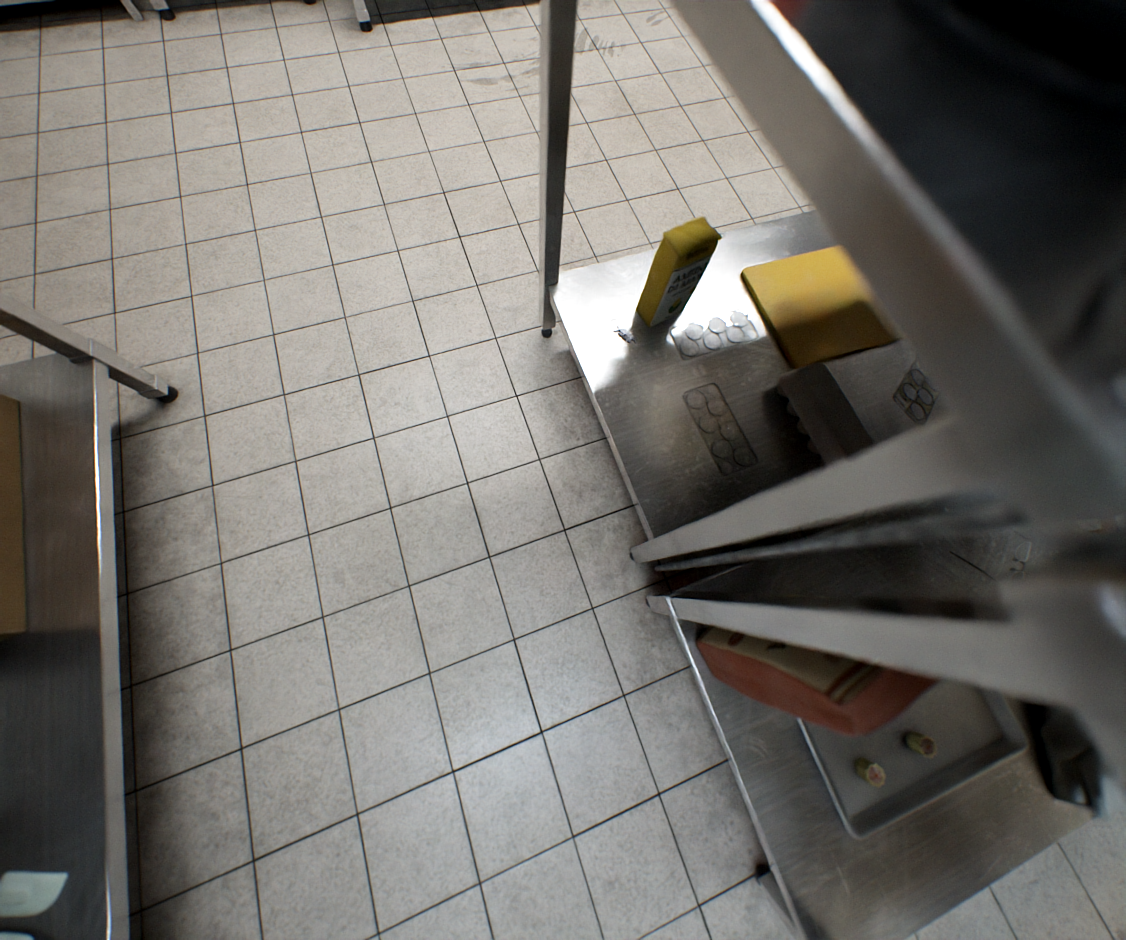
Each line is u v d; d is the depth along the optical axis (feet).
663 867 2.621
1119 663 0.512
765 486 2.725
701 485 2.696
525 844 2.611
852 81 0.634
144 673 2.764
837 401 2.667
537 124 4.721
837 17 0.687
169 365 3.478
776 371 3.018
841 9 0.696
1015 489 0.555
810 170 0.692
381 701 2.806
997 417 0.549
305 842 2.540
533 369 3.703
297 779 2.637
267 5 5.069
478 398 3.575
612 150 4.669
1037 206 0.572
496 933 2.466
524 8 5.405
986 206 0.565
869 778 2.194
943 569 2.694
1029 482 0.537
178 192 4.064
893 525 1.069
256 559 3.038
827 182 0.670
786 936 2.554
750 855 2.672
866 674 1.378
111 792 2.062
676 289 2.704
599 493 3.377
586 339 2.994
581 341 2.986
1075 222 0.567
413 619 2.982
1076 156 0.613
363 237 4.042
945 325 0.573
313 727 2.732
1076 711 0.573
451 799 2.659
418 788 2.667
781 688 1.650
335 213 4.114
